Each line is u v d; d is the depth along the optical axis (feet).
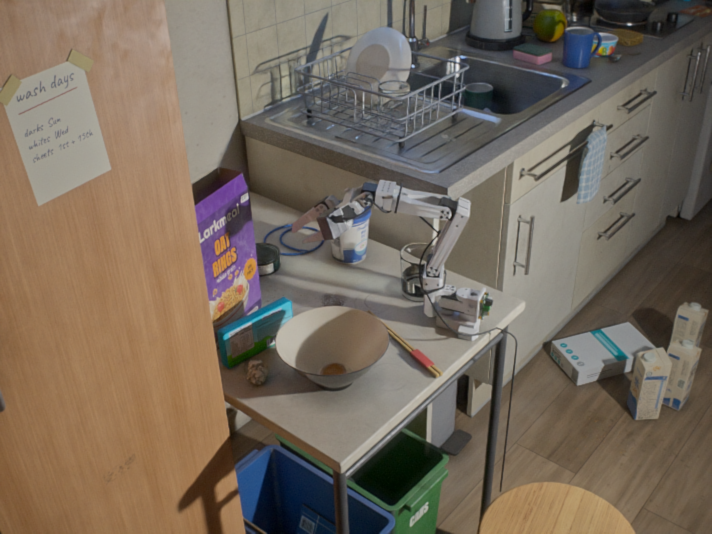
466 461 7.162
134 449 3.695
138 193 3.216
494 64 7.316
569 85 6.745
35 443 3.229
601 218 7.985
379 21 7.186
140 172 3.188
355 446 4.019
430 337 4.763
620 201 8.269
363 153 5.675
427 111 6.368
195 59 5.762
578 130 6.792
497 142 5.787
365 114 6.347
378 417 4.193
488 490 5.949
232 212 4.505
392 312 4.989
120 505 3.747
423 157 5.630
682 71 8.460
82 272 3.131
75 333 3.204
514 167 6.073
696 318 7.793
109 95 2.954
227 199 4.439
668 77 8.166
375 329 4.451
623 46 7.668
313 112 6.378
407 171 5.414
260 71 6.259
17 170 2.765
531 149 5.958
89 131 2.938
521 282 6.931
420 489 5.681
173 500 4.041
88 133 2.938
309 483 5.942
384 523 5.518
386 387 4.393
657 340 8.562
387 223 5.703
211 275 4.465
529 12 7.860
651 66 7.369
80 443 3.421
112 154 3.054
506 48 7.603
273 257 5.396
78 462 3.448
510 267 6.641
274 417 4.214
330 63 6.866
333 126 6.154
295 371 4.205
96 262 3.168
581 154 7.023
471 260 6.759
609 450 7.219
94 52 2.844
